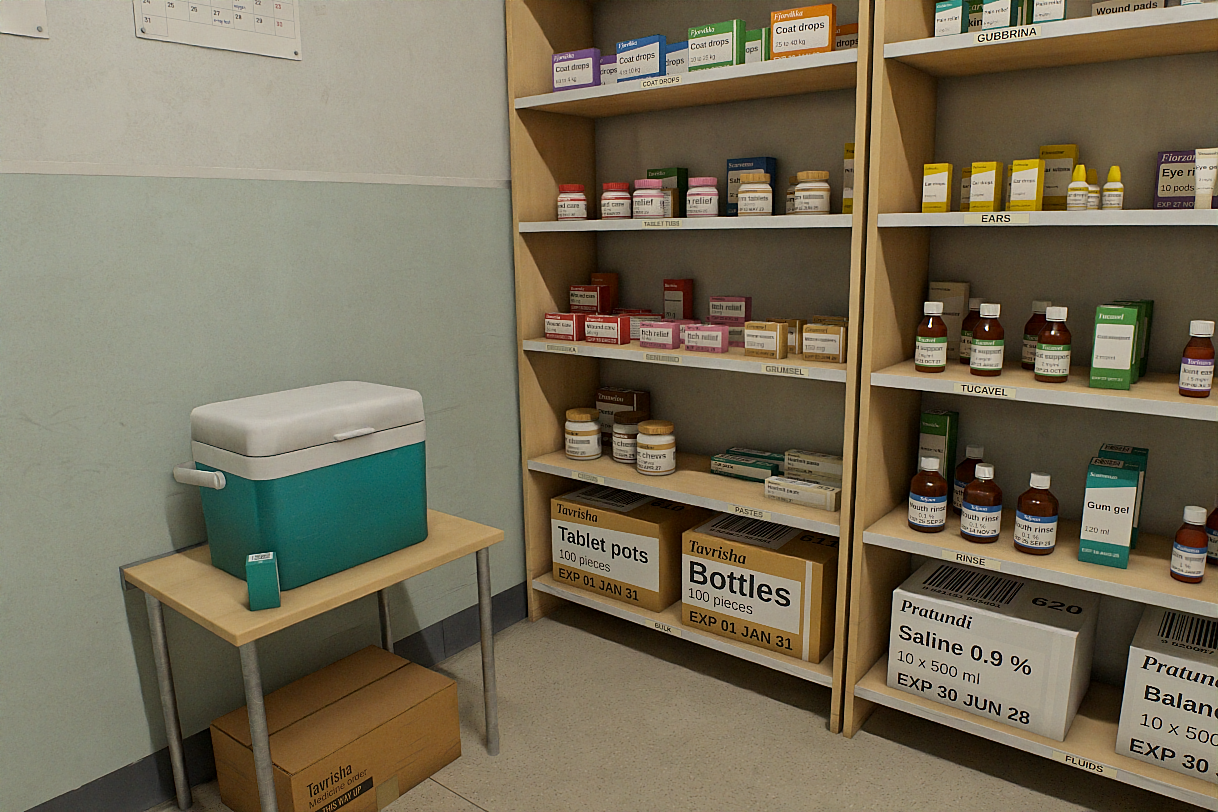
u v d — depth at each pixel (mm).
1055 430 1591
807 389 1904
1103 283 1498
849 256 1789
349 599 1288
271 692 1546
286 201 1552
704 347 1786
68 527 1318
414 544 1476
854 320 1503
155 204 1368
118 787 1420
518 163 1951
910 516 1563
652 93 1765
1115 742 1417
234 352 1507
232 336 1501
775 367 1619
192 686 1512
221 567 1364
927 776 1531
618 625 2160
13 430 1242
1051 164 1478
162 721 1474
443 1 1778
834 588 1733
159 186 1370
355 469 1352
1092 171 1385
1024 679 1448
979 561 1436
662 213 1837
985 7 1342
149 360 1391
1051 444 1600
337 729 1427
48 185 1241
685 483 1878
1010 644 1454
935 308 1473
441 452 1924
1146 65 1398
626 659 1986
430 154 1801
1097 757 1378
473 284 1942
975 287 1639
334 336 1668
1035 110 1518
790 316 1899
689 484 1870
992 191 1411
